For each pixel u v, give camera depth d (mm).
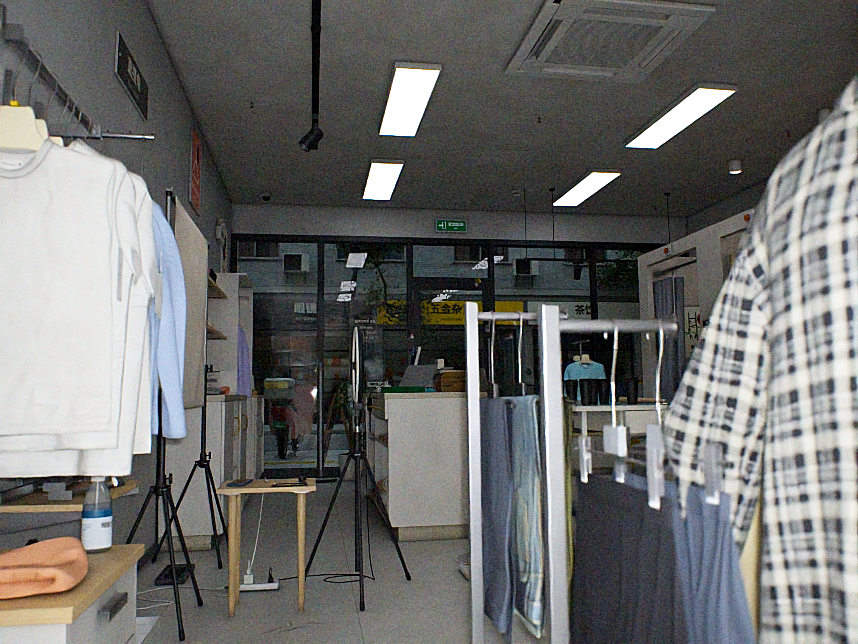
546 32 4103
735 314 878
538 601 1385
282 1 3774
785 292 750
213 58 4403
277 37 4158
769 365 779
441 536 4328
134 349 1561
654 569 889
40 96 2301
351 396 7355
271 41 4204
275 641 2557
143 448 1646
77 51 2657
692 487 944
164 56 4210
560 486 991
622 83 4848
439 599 3063
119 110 3249
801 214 741
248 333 6276
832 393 675
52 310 1410
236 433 4602
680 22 3974
